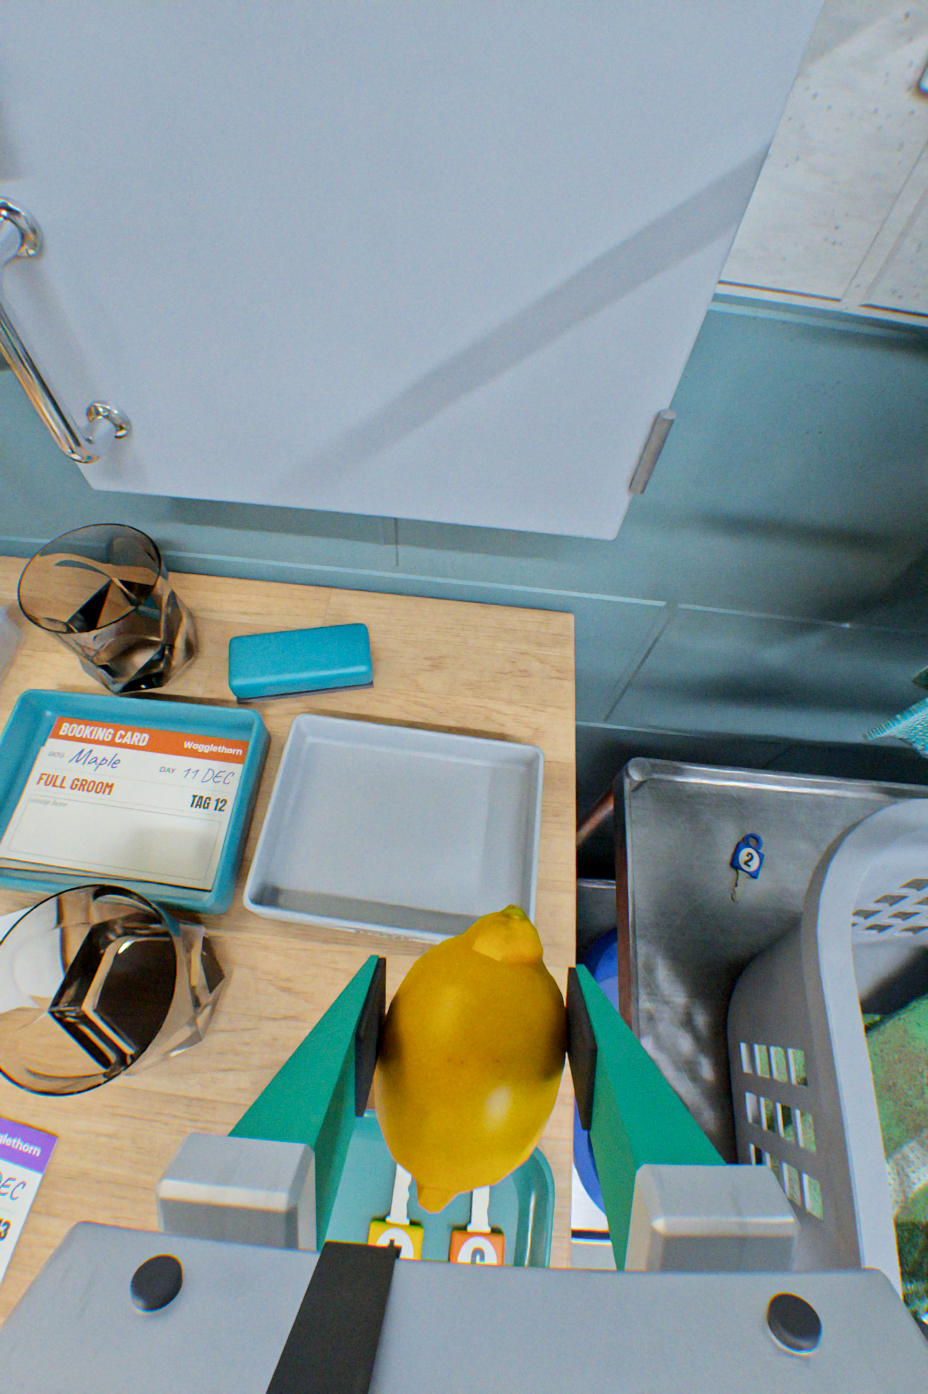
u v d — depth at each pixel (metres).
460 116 0.158
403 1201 0.282
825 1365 0.057
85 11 0.141
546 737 0.419
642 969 0.501
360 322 0.214
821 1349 0.059
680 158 0.161
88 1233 0.072
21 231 0.188
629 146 0.160
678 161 0.161
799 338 0.274
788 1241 0.075
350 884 0.358
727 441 0.329
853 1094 0.262
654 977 0.498
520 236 0.184
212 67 0.152
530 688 0.438
